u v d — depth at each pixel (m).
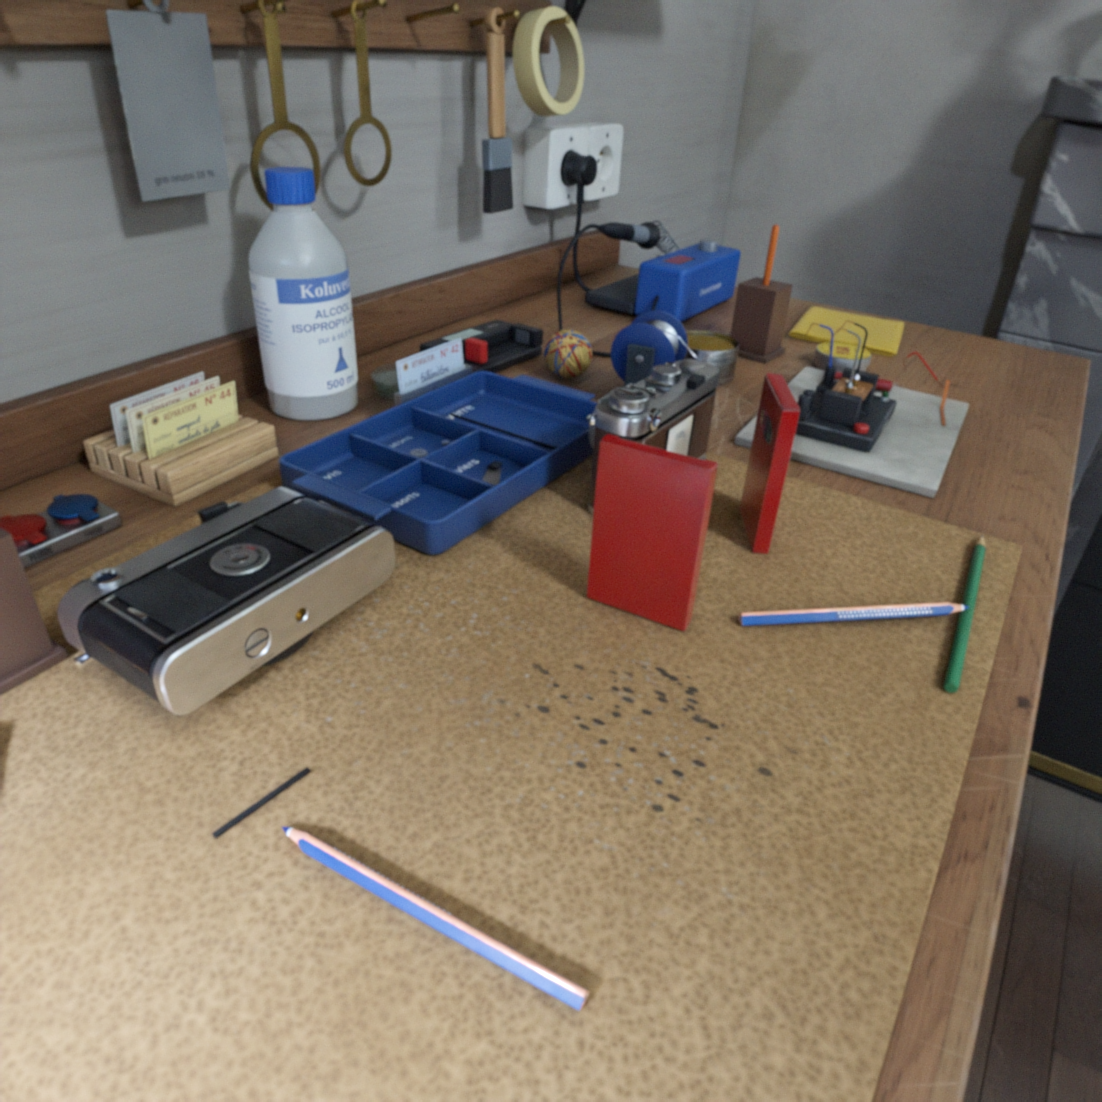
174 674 0.321
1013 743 0.360
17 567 0.344
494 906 0.278
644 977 0.258
